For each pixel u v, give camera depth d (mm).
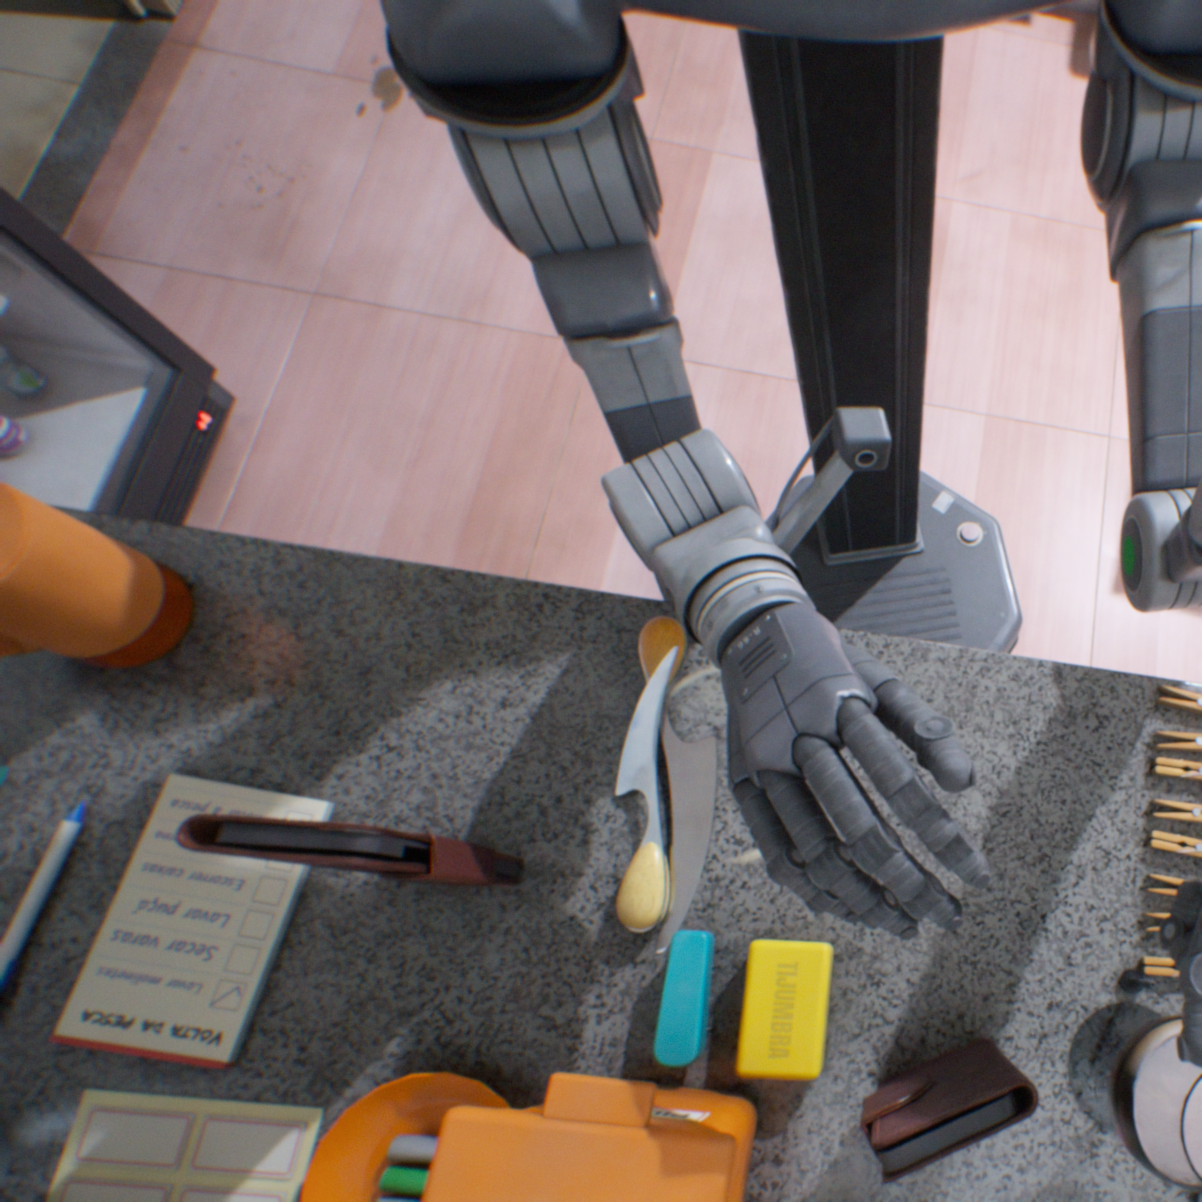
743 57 580
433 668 523
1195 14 428
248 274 1554
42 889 460
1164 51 447
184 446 1370
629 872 486
